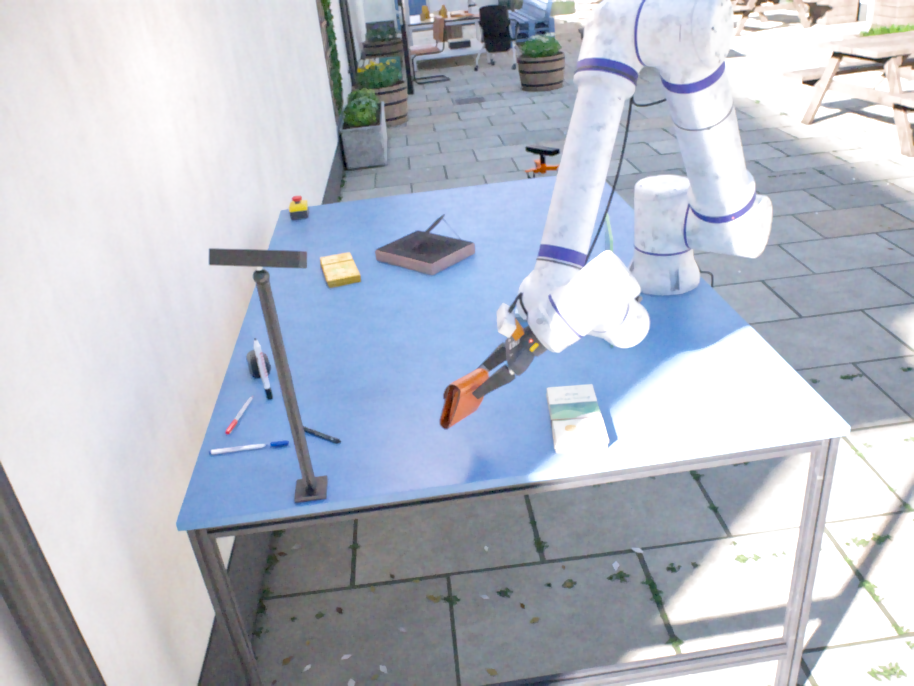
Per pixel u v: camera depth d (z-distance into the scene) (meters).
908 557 2.234
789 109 7.324
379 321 2.072
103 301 1.512
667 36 1.428
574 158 1.521
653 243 2.003
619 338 1.471
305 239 2.730
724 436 1.470
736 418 1.518
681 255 2.012
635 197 2.009
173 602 1.676
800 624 1.728
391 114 8.273
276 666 2.115
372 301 2.194
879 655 1.952
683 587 2.226
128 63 1.802
